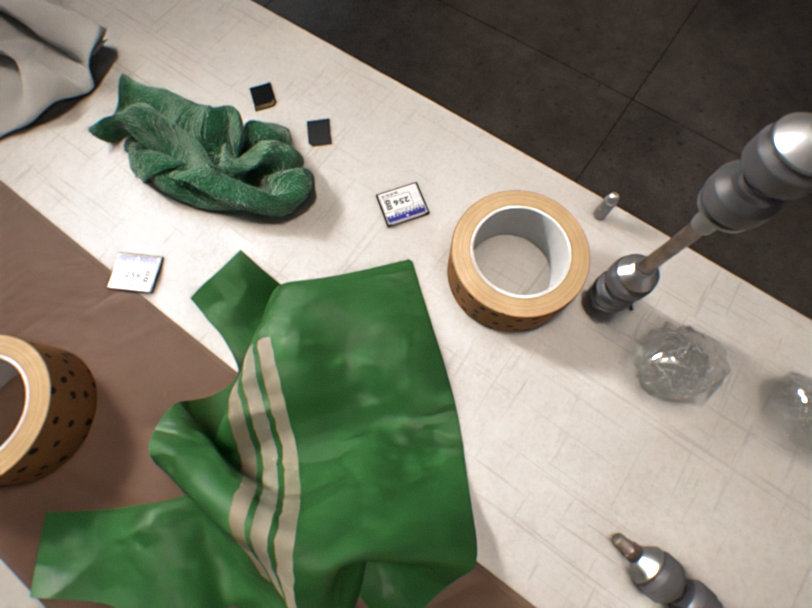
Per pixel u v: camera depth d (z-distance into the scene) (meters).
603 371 0.364
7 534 0.326
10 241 0.405
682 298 0.384
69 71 0.467
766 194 0.182
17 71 0.471
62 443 0.326
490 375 0.364
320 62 0.471
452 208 0.413
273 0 1.567
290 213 0.403
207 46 0.480
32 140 0.443
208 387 0.361
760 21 1.523
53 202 0.419
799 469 0.338
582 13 1.536
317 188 0.421
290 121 0.447
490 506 0.332
